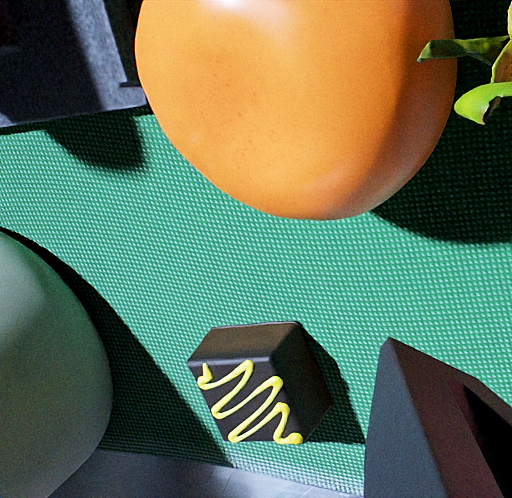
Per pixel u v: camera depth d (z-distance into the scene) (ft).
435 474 0.196
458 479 0.198
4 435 0.835
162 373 0.983
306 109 0.597
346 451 0.958
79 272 0.952
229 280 0.900
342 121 0.600
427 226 0.811
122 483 1.099
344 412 0.933
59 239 0.939
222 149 0.650
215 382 0.883
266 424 0.889
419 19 0.602
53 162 0.896
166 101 0.642
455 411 0.250
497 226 0.792
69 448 0.924
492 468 0.260
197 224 0.880
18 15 0.802
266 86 0.599
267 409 0.880
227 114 0.633
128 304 0.952
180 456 1.036
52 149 0.889
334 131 0.605
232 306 0.913
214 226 0.875
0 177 0.924
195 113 0.638
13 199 0.932
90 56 0.800
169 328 0.950
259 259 0.878
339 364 0.907
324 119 0.600
